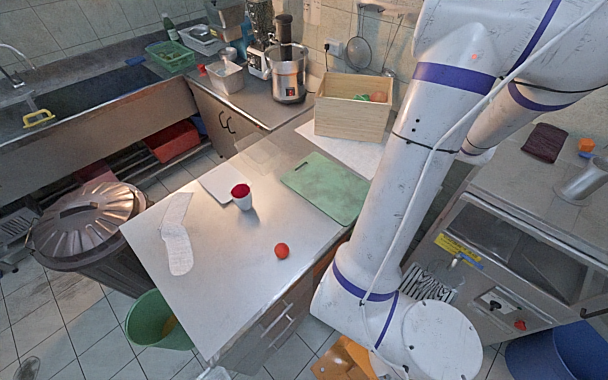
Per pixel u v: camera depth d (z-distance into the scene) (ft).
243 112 5.068
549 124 3.357
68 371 4.749
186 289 2.873
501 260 3.207
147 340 4.216
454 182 5.026
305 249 3.148
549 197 2.623
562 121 3.360
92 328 5.204
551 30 0.978
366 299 1.752
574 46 0.970
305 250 3.139
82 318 5.330
